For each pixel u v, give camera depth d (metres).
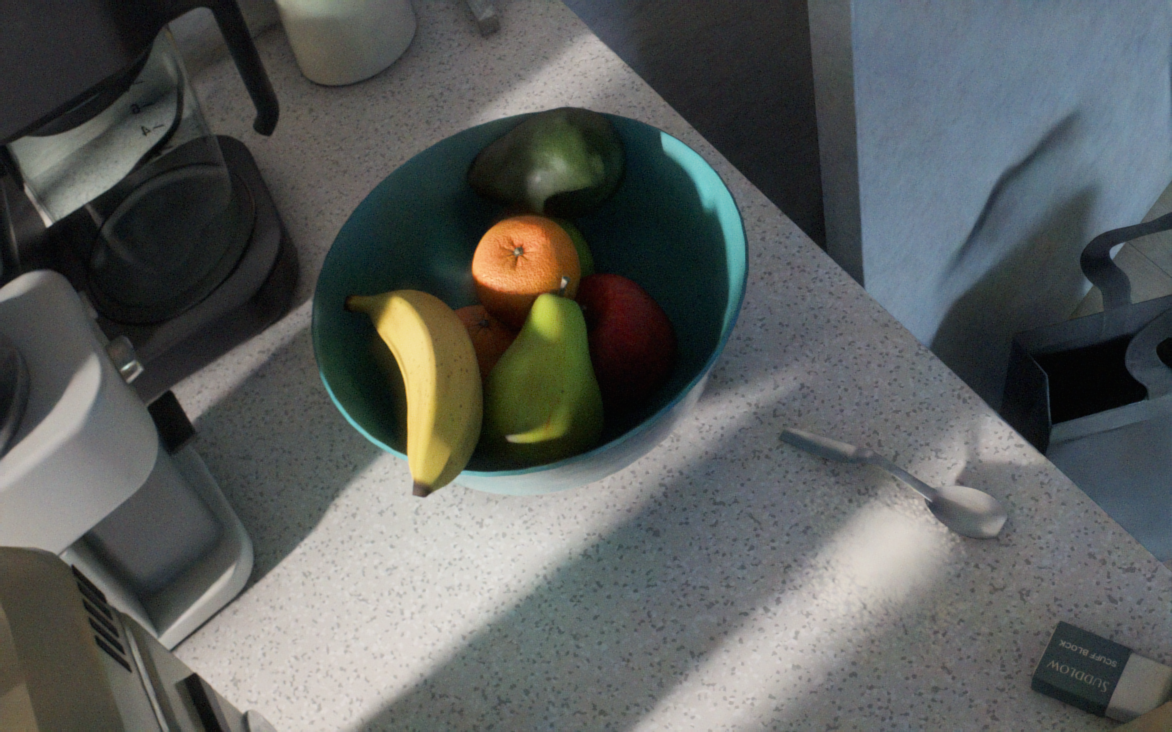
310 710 0.621
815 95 1.093
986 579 0.691
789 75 1.495
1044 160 1.528
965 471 0.733
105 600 0.391
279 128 0.898
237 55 0.729
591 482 0.674
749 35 1.409
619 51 1.289
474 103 0.913
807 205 1.671
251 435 0.730
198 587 0.639
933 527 0.710
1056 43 1.396
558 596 0.677
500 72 0.933
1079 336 1.447
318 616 0.658
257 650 0.641
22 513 0.504
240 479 0.710
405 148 0.884
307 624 0.654
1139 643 0.668
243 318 0.755
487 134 0.767
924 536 0.706
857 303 0.805
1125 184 1.874
